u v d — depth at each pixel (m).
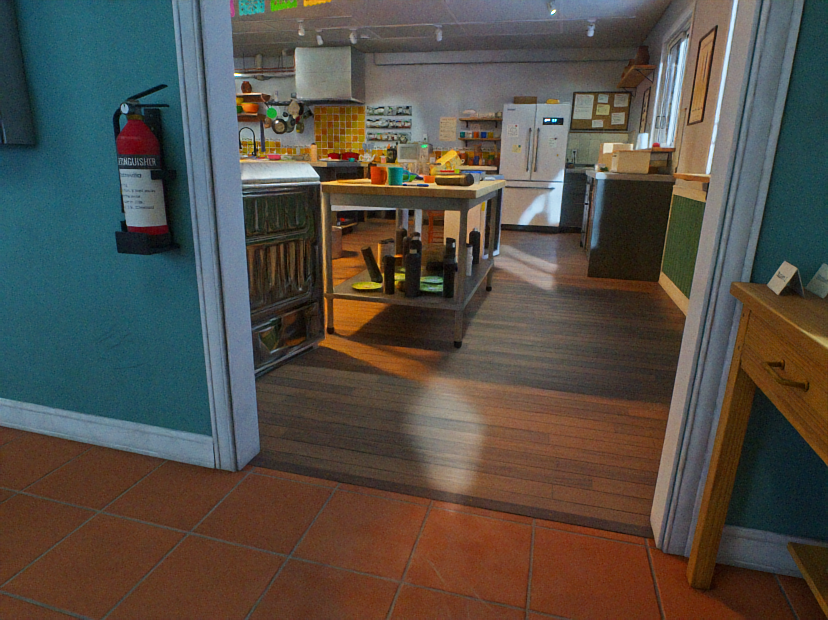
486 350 2.849
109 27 1.410
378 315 3.437
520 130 7.315
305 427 1.994
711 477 1.200
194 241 1.503
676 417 1.338
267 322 2.423
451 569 1.316
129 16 1.386
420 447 1.874
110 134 1.499
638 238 4.553
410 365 2.618
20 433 1.893
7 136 1.488
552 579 1.290
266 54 8.557
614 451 1.875
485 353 2.804
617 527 1.476
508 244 6.498
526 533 1.450
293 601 1.208
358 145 8.735
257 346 2.372
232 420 1.662
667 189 4.390
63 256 1.665
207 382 1.629
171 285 1.585
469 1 5.455
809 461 1.240
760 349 1.002
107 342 1.713
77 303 1.702
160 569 1.289
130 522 1.452
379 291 3.039
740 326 1.114
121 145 1.362
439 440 1.924
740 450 1.153
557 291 4.189
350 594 1.232
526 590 1.255
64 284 1.695
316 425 2.010
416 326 3.230
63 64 1.478
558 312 3.603
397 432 1.974
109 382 1.759
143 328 1.658
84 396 1.808
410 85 8.270
